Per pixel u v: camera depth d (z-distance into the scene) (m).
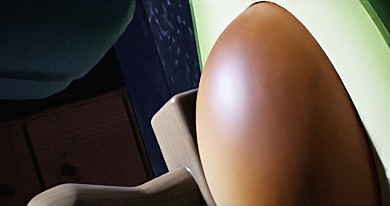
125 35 0.378
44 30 0.074
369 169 0.148
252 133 0.151
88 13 0.077
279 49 0.154
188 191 0.304
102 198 0.291
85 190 0.292
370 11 0.138
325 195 0.148
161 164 0.383
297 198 0.149
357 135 0.148
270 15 0.160
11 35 0.072
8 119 2.842
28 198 2.815
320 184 0.148
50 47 0.075
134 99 0.390
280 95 0.150
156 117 0.323
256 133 0.151
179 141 0.309
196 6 0.192
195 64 0.322
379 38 0.137
